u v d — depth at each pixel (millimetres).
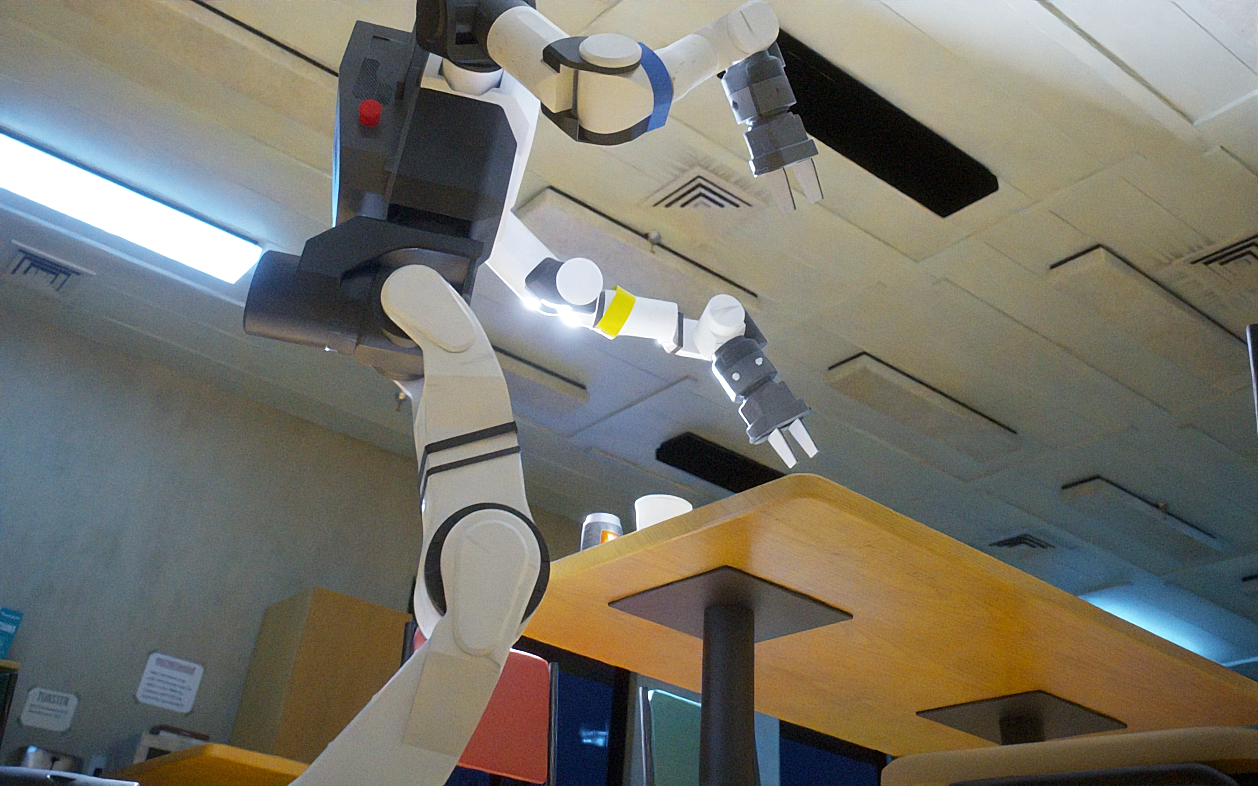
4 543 5370
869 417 6096
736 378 1868
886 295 5192
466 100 1626
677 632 1796
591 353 5799
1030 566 7497
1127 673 1782
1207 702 1863
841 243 4911
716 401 6089
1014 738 1965
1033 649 1729
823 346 5575
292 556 6198
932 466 6452
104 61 4372
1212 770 961
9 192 5093
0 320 5845
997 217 4690
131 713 5357
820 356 5650
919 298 5190
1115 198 4538
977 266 4966
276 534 6201
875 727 2133
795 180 4606
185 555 5853
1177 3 3747
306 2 4048
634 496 7121
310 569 6225
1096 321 5223
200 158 4795
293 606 5691
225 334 5935
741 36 1521
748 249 4998
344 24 4119
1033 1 3760
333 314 1454
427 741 1163
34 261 5521
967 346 5473
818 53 4048
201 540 5939
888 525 1430
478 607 1217
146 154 4802
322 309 1451
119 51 4322
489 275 5315
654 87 1414
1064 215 4646
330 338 1463
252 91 4283
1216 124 4140
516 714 2199
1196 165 4351
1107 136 4265
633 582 1639
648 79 1412
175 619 5675
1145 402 5709
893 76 4109
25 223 5237
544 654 9051
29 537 5447
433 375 1397
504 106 1636
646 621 1767
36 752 4740
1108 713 1952
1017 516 6917
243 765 2845
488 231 1607
